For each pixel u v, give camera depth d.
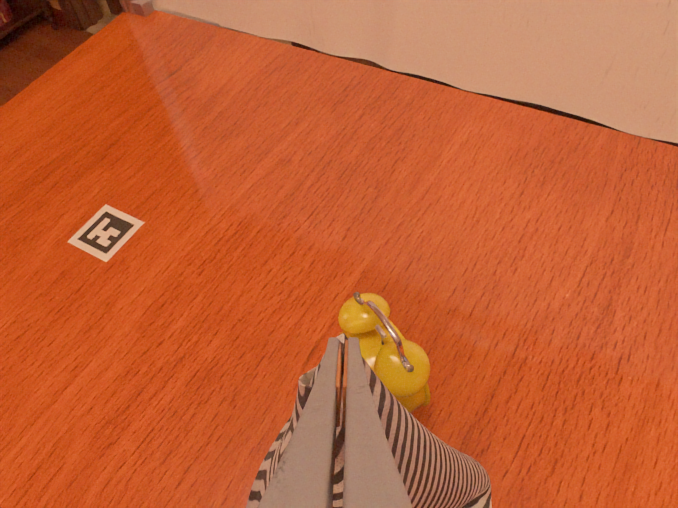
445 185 0.794
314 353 0.657
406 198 0.786
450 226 0.750
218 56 1.029
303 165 0.843
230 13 1.053
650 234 0.714
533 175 0.790
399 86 0.932
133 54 1.057
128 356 0.677
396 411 0.275
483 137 0.844
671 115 0.774
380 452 0.141
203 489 0.577
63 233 0.804
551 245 0.717
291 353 0.660
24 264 0.777
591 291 0.673
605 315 0.653
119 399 0.645
